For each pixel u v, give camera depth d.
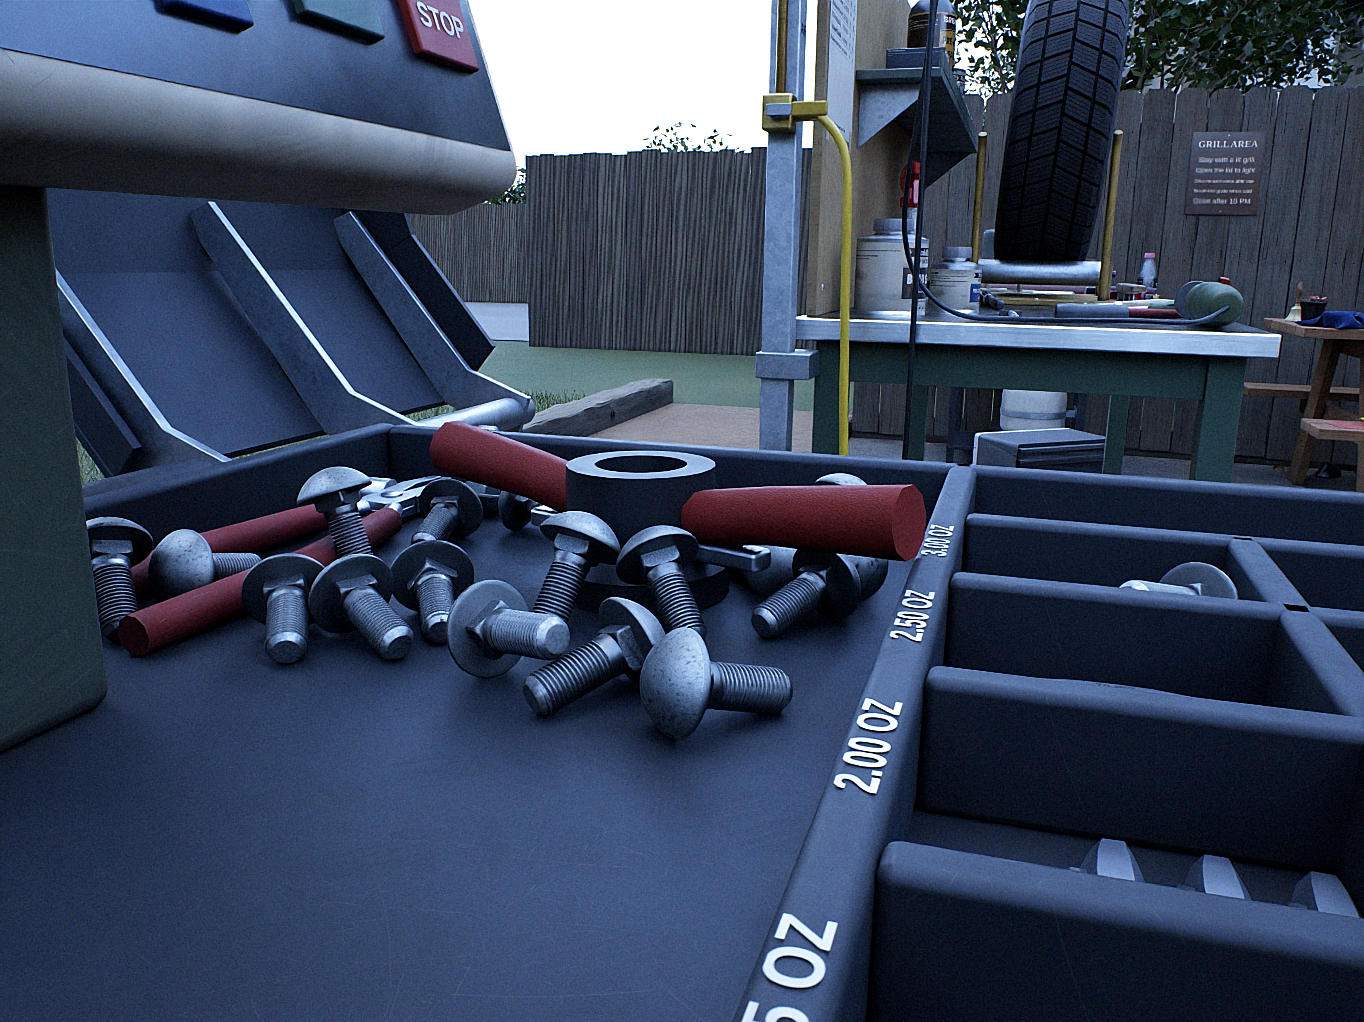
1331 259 4.791
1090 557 0.389
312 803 0.254
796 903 0.159
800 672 0.340
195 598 0.361
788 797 0.261
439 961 0.198
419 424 0.876
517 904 0.216
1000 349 1.396
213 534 0.437
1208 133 4.830
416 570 0.382
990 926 0.164
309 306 0.992
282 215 1.008
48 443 0.278
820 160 1.423
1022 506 0.493
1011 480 0.492
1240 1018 0.155
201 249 0.898
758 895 0.220
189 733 0.290
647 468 0.431
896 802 0.198
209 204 0.886
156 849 0.233
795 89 1.317
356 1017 0.182
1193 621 0.303
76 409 0.689
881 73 1.606
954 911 0.165
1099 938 0.159
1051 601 0.314
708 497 0.387
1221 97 4.787
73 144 0.239
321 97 0.313
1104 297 1.956
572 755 0.281
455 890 0.220
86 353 0.698
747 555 0.380
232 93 0.276
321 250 1.053
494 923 0.209
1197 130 4.848
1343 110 4.645
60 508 0.284
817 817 0.185
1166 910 0.157
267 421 0.848
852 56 1.576
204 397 0.806
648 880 0.225
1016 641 0.320
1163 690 0.310
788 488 0.368
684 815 0.252
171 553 0.379
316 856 0.232
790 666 0.345
